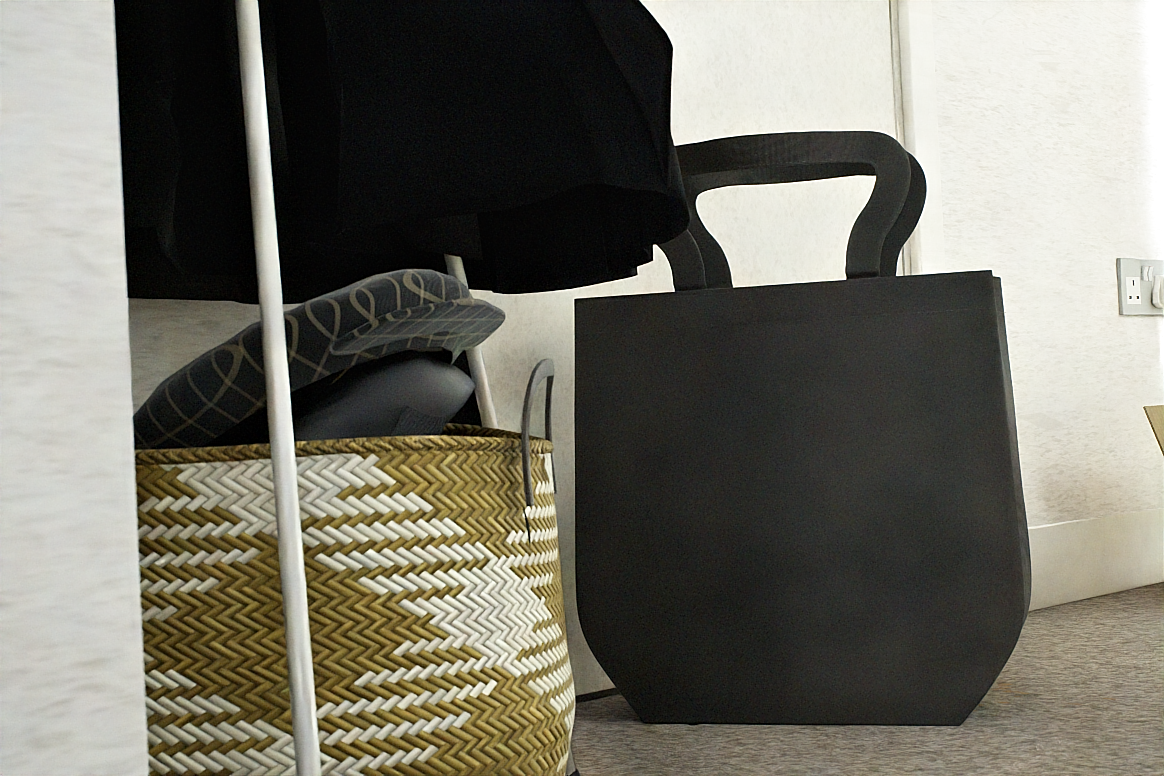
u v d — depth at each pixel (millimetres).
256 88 966
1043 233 2445
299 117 1257
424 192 1196
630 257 1332
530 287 1439
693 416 1636
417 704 970
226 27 1397
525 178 1199
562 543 1775
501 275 1440
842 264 2121
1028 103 2433
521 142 1193
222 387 986
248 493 950
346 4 1178
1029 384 2402
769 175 1742
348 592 957
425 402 1031
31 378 658
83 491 671
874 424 1584
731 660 1624
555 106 1177
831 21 2128
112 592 677
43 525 659
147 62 1200
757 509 1612
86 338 674
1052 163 2470
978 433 1560
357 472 964
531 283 1438
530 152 1194
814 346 1607
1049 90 2473
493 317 1080
